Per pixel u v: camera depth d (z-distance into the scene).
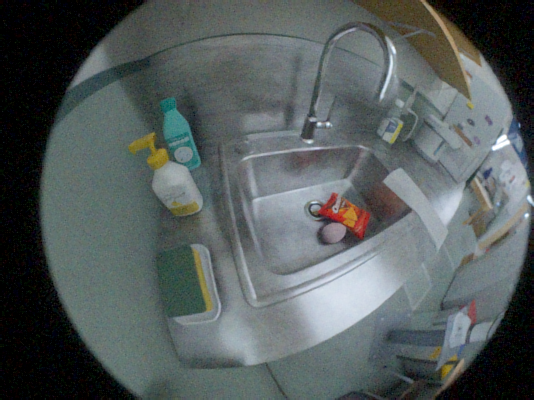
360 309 0.186
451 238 1.266
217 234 0.241
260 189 0.472
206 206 0.270
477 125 0.325
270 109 0.389
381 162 0.432
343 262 0.232
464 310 0.233
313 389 0.436
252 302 0.183
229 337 0.147
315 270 0.222
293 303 0.191
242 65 0.252
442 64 0.153
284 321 0.173
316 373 0.536
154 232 0.222
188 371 0.098
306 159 0.440
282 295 0.194
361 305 0.190
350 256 0.239
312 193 0.538
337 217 0.430
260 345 0.147
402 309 0.804
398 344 0.595
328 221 0.477
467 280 0.583
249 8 0.116
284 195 0.519
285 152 0.393
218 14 0.108
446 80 0.255
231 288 0.193
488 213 1.070
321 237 0.441
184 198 0.214
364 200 0.542
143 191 0.207
